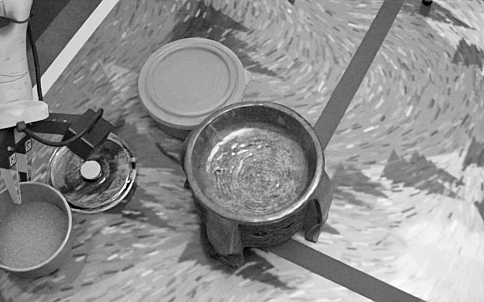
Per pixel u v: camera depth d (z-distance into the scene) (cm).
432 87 123.0
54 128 99.8
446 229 109.9
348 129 119.2
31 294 106.1
